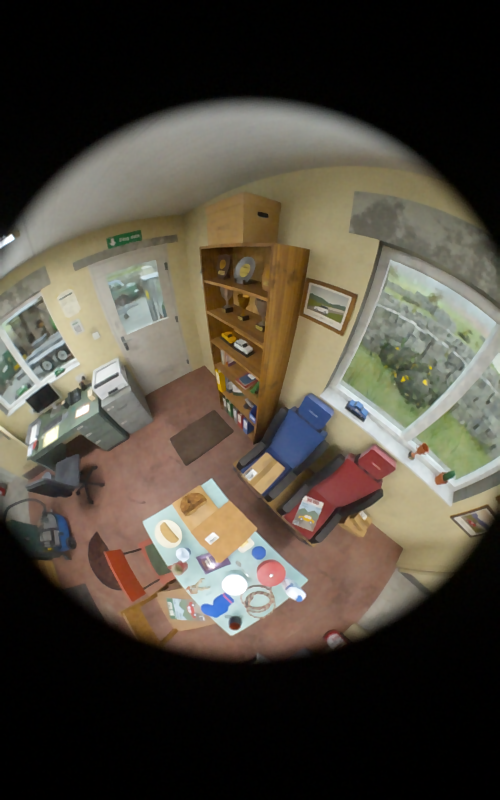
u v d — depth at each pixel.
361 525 0.968
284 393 1.445
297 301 0.842
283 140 0.175
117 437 1.644
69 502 0.980
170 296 1.825
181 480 1.555
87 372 1.507
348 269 0.568
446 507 0.389
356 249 0.484
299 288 0.783
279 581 0.471
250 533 0.732
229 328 1.535
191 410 2.257
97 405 1.349
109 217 0.630
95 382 1.381
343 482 0.999
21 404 0.809
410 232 0.267
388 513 0.881
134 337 1.793
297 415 1.212
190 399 2.399
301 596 0.325
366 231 0.400
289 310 0.843
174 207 0.912
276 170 0.406
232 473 1.662
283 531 1.198
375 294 0.596
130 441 1.817
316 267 0.686
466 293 0.227
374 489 0.798
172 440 1.889
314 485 1.130
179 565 0.543
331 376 0.994
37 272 0.522
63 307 0.938
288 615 0.489
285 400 1.482
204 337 2.343
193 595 0.403
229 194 0.727
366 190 0.273
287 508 1.098
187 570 0.529
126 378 1.660
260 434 1.848
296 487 1.368
